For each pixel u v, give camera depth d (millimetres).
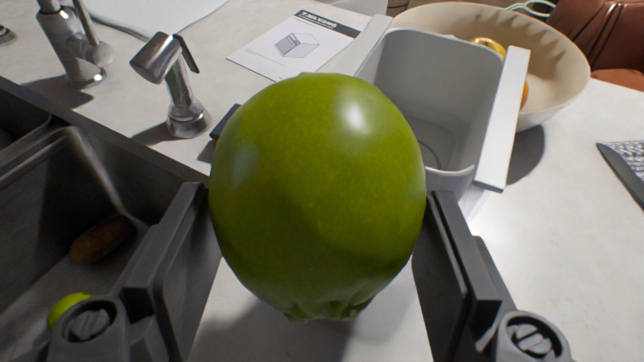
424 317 107
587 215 452
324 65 637
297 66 629
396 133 95
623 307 381
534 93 563
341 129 89
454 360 88
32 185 565
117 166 603
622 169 501
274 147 88
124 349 70
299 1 783
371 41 265
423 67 302
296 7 766
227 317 361
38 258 616
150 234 102
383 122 95
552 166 502
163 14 719
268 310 366
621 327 368
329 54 656
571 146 528
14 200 550
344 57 251
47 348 75
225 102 566
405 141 96
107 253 642
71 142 591
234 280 385
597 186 482
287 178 85
